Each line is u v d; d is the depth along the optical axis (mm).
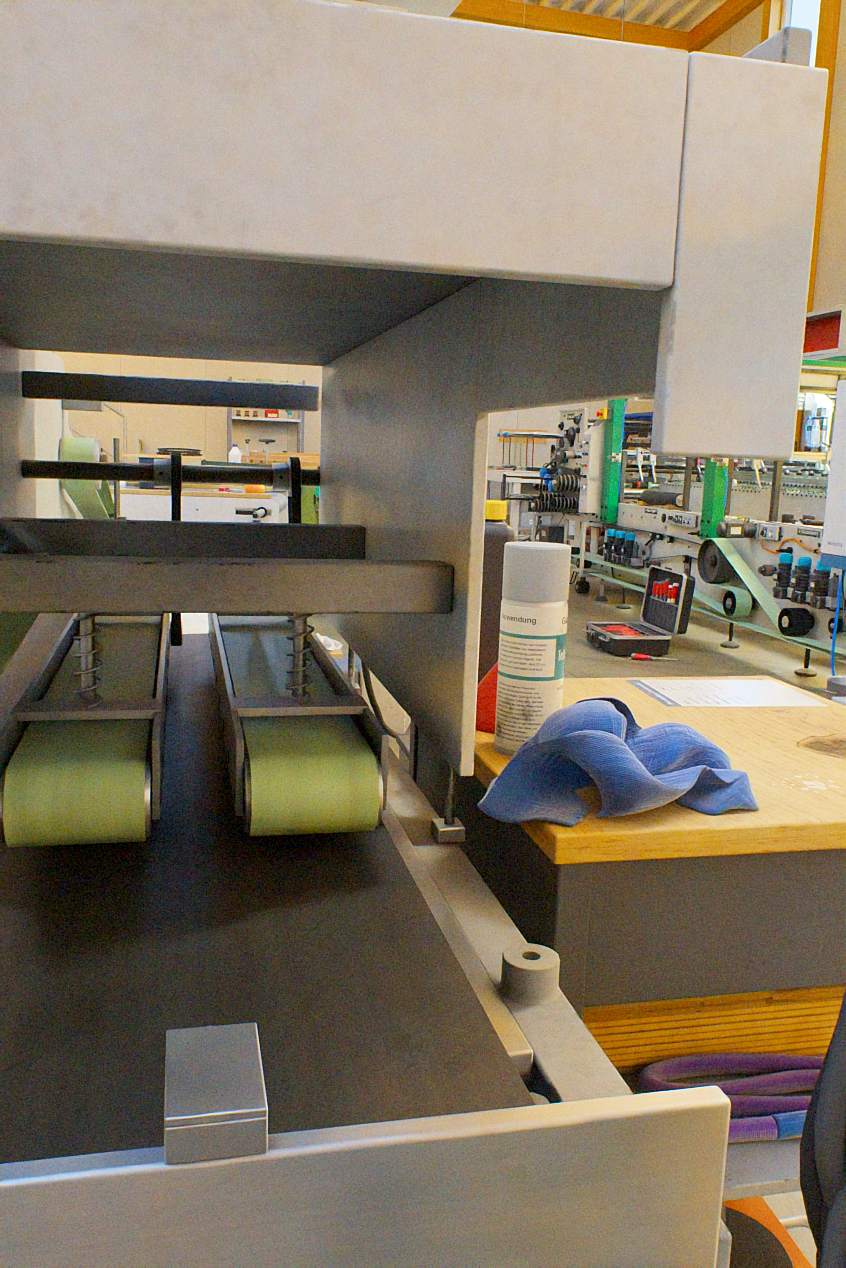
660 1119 456
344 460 1412
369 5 444
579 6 12929
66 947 686
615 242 370
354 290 857
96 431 12562
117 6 322
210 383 1622
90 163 328
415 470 987
